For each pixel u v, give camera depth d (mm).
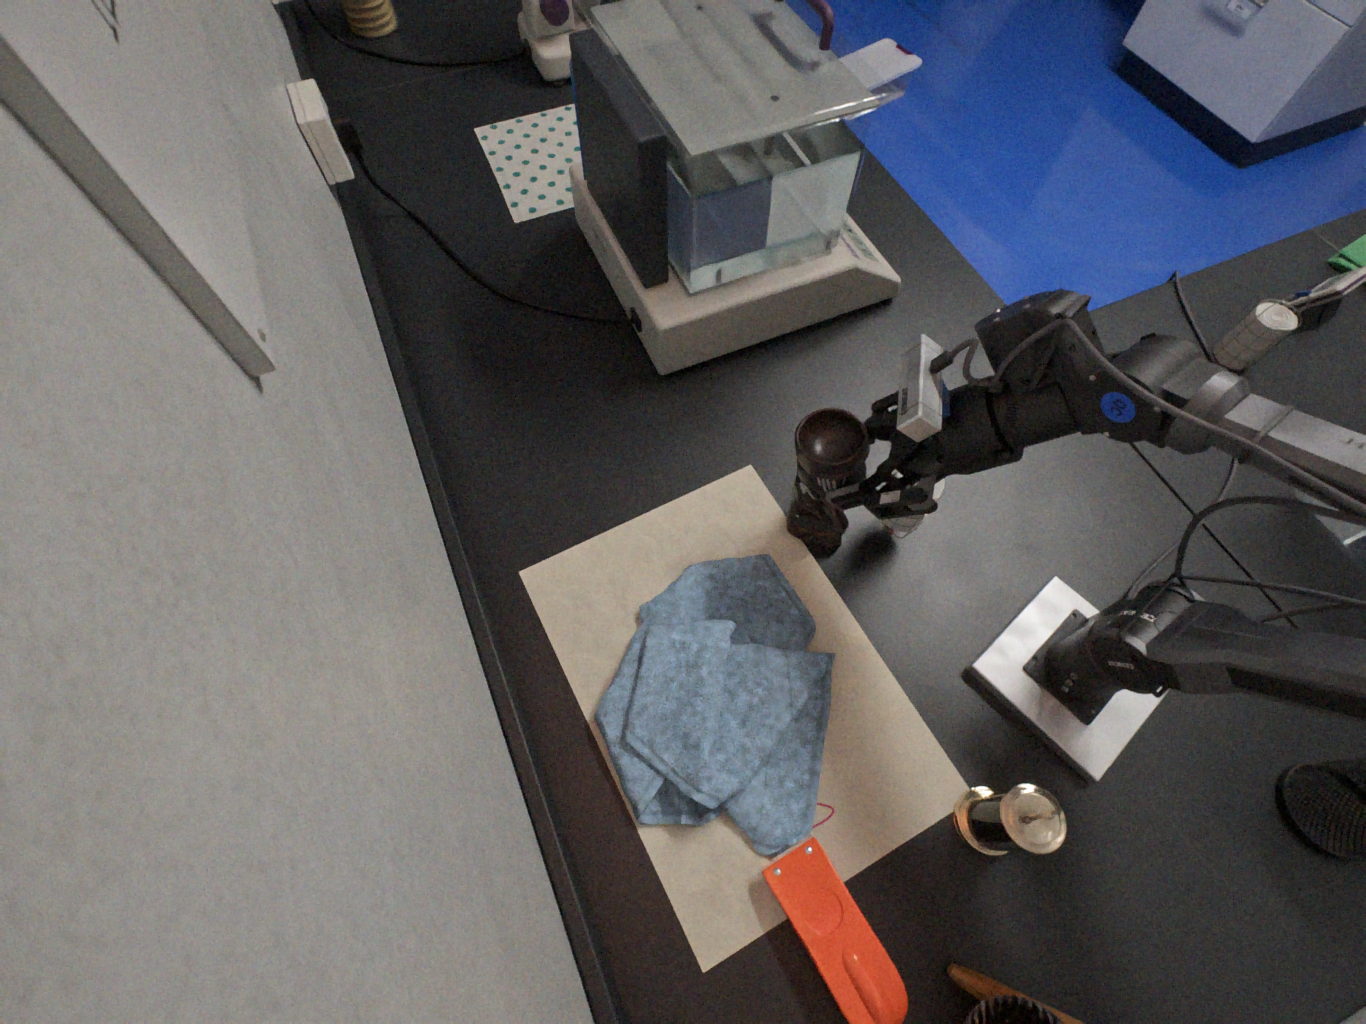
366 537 416
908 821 642
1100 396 465
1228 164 2420
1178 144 2471
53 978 115
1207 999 582
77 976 119
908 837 636
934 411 530
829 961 560
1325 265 995
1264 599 751
